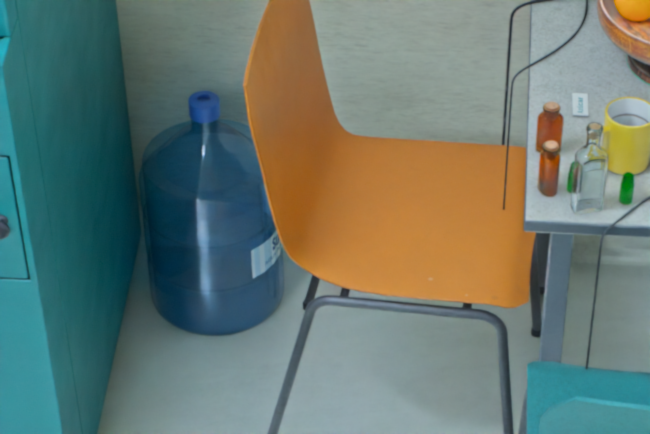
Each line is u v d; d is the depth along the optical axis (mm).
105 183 3470
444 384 3679
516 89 3666
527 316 3820
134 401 3633
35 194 2895
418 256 3256
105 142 3453
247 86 2970
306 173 3305
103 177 3448
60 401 3150
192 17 3581
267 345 3748
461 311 3186
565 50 3185
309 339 3762
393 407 3633
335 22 3575
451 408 3634
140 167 3843
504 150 3446
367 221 3324
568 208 2893
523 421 3142
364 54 3624
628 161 2927
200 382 3672
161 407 3623
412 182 3400
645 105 2930
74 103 3159
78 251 3247
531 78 3127
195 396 3645
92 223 3362
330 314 3814
